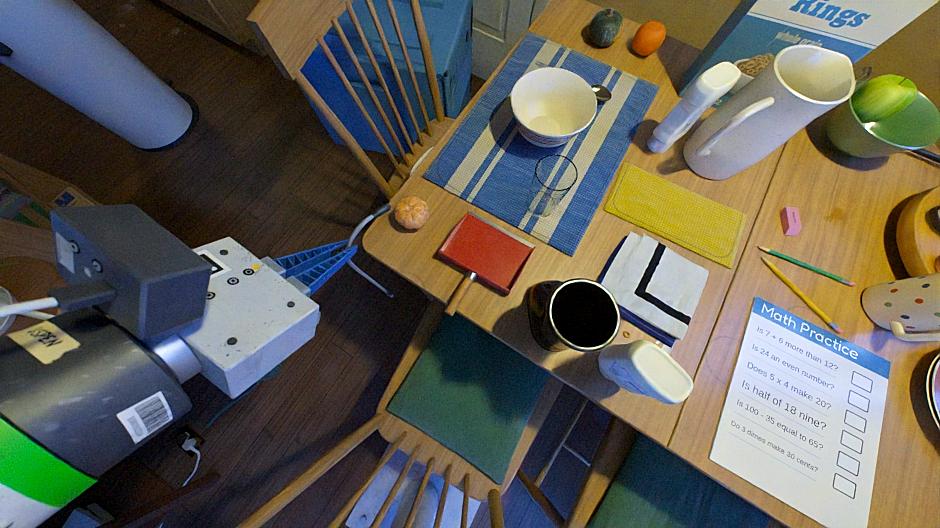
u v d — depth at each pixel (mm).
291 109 1506
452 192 518
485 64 1467
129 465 915
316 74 1046
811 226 505
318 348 1168
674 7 907
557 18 647
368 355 1161
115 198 1357
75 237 142
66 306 131
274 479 1040
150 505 820
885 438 412
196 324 209
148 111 1287
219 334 212
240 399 1114
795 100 375
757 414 417
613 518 610
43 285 645
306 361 1154
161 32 1658
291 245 1293
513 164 536
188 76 1567
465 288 447
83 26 1050
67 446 147
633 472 635
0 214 925
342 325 1194
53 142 1444
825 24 420
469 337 711
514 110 480
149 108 1286
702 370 437
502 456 642
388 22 994
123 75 1175
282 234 1308
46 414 142
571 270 481
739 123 399
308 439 1076
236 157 1423
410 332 1187
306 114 1497
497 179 526
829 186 528
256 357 223
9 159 1108
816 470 397
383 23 992
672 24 942
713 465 402
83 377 154
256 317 232
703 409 422
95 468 162
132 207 166
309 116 1494
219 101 1520
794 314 462
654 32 570
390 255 488
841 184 529
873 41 416
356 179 1390
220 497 1024
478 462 641
